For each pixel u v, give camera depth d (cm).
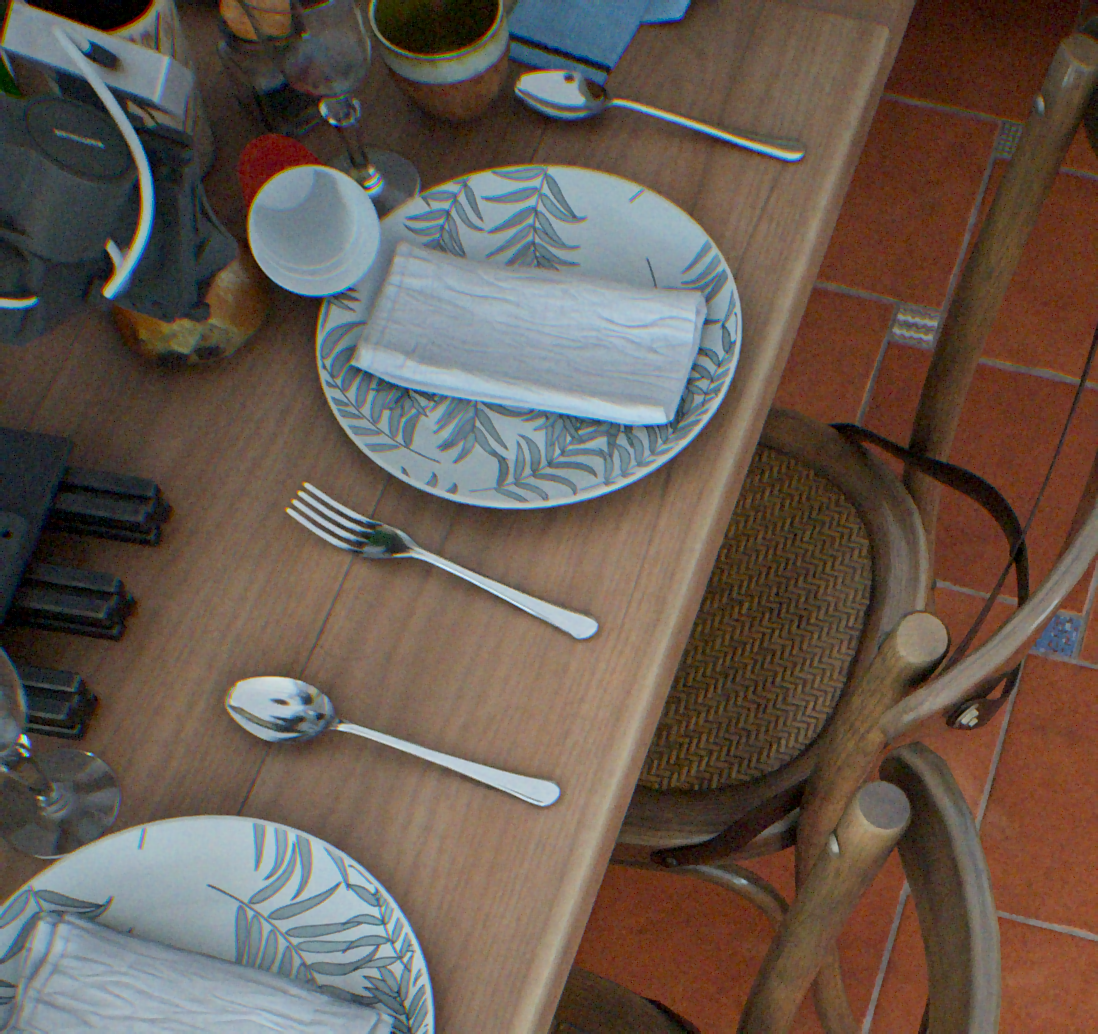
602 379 110.9
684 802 136.1
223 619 105.8
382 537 107.5
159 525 107.0
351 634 105.6
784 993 111.2
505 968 98.0
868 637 141.9
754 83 122.6
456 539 108.3
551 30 123.6
